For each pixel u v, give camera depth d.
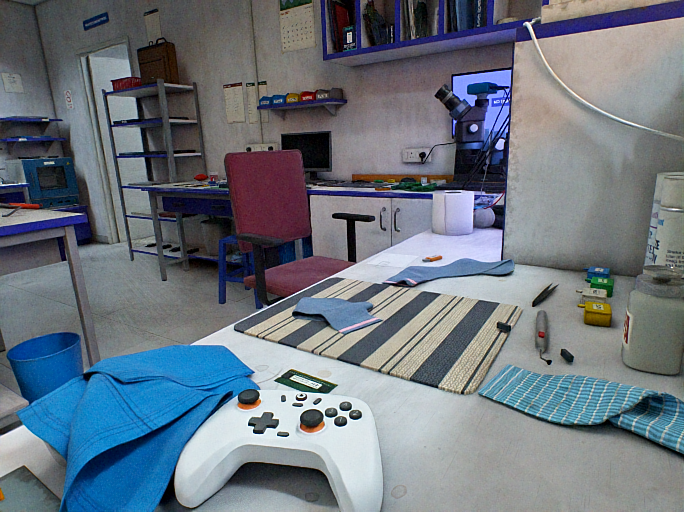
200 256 3.523
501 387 0.442
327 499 0.317
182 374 0.455
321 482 0.333
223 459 0.314
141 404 0.361
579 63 0.744
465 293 0.728
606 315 0.575
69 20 4.335
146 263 4.003
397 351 0.528
